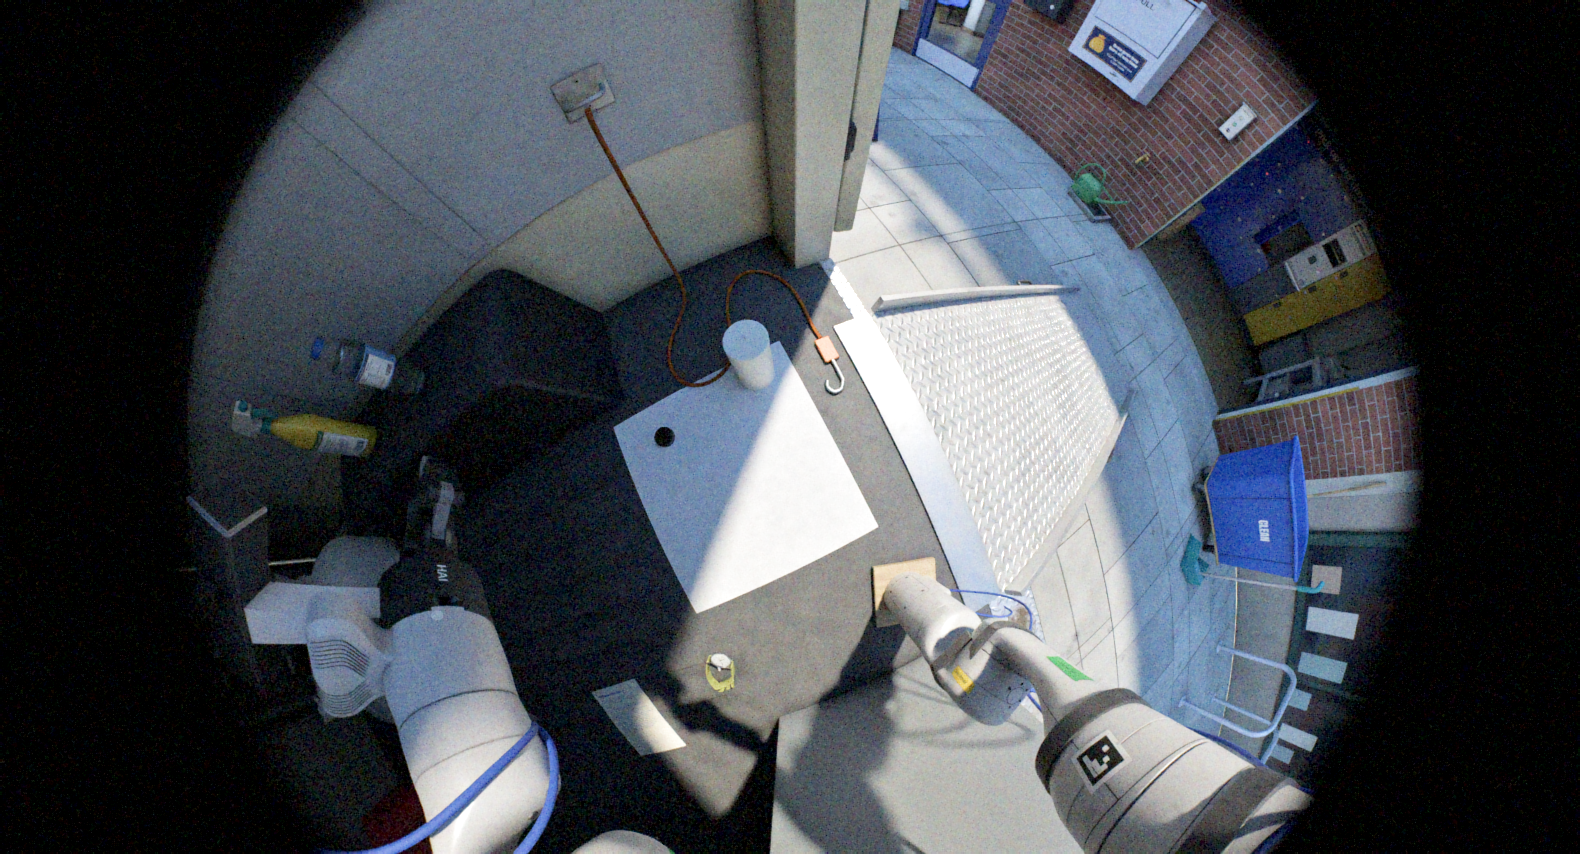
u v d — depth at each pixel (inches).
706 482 22.32
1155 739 2.04
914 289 49.55
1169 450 45.26
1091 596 41.29
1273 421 25.58
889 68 66.05
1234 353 50.61
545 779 2.51
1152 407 46.74
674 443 22.73
